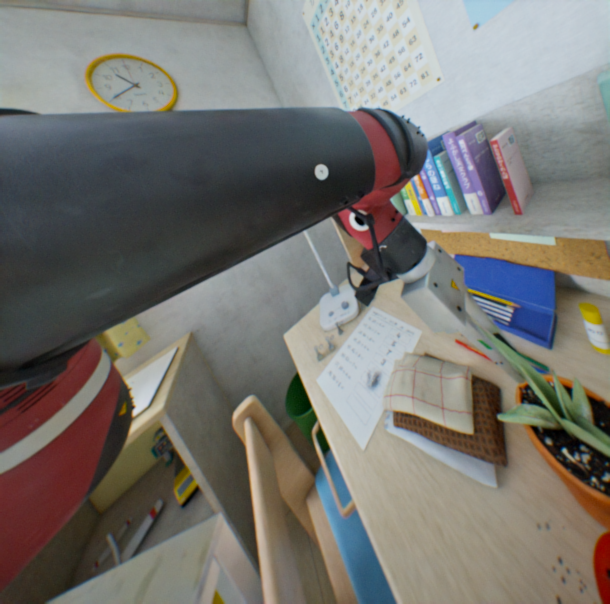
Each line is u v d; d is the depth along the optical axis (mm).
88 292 54
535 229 283
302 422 812
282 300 1080
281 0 843
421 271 248
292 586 270
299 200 91
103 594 318
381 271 224
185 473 590
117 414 260
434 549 223
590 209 268
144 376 652
